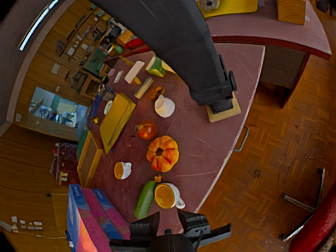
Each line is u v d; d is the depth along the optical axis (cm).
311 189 43.6
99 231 24.0
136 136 44.8
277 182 62.3
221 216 76.8
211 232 11.7
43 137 244.8
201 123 31.1
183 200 27.3
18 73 143.4
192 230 11.4
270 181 65.7
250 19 27.8
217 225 75.4
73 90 303.5
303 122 60.3
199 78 13.1
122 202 39.4
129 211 36.2
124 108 50.3
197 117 32.3
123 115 49.7
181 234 11.2
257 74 25.3
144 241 10.7
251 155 79.8
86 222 24.7
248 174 76.9
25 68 157.4
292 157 60.6
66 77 253.3
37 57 176.1
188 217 13.2
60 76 255.6
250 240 56.3
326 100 47.8
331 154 39.0
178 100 38.0
